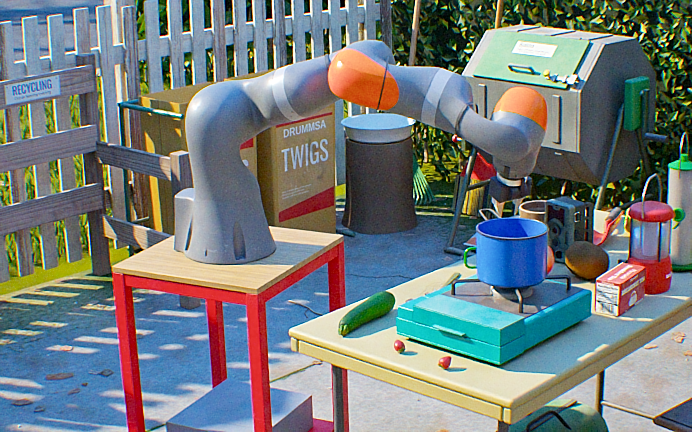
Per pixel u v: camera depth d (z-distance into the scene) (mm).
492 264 2603
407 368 2506
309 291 5088
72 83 5014
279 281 3122
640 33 5533
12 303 5012
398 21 6654
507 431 2457
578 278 2984
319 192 5645
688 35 5361
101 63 5274
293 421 3430
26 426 3900
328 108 5584
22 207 4945
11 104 4821
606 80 5022
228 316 4834
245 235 3209
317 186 5628
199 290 3102
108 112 5344
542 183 6104
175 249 3312
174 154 4754
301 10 6051
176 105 4997
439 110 2890
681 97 5470
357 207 5831
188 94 5370
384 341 2638
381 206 5793
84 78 5052
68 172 5249
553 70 5018
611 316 2735
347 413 3558
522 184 2954
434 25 6351
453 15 6276
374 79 2891
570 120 4961
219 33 5710
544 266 2625
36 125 5090
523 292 2642
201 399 3499
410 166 5843
